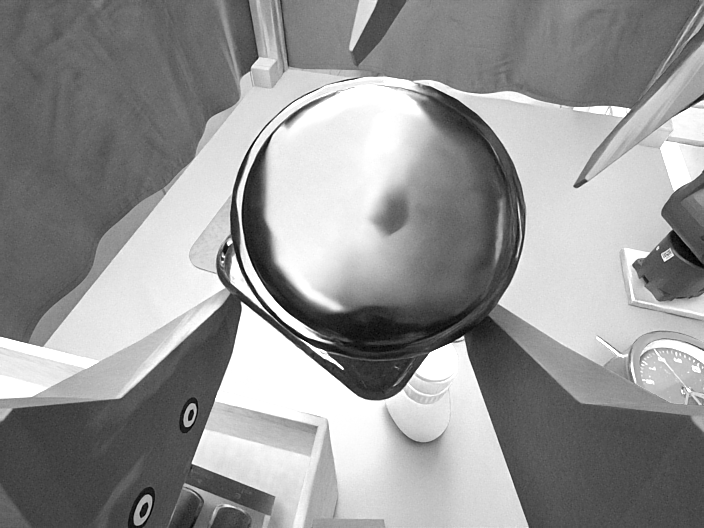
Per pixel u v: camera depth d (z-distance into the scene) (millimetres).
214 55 626
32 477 55
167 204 554
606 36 611
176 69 555
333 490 274
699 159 1198
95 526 68
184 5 552
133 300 458
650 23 598
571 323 440
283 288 83
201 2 568
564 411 76
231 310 118
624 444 62
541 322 441
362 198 86
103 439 68
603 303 456
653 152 625
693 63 109
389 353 82
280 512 207
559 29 628
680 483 52
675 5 576
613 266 488
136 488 78
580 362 84
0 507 52
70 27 391
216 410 190
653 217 539
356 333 81
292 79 759
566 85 680
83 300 458
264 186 87
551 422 80
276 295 83
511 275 85
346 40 738
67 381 76
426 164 88
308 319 82
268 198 87
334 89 93
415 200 86
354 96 91
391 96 91
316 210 86
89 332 433
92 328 436
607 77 662
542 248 505
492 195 86
